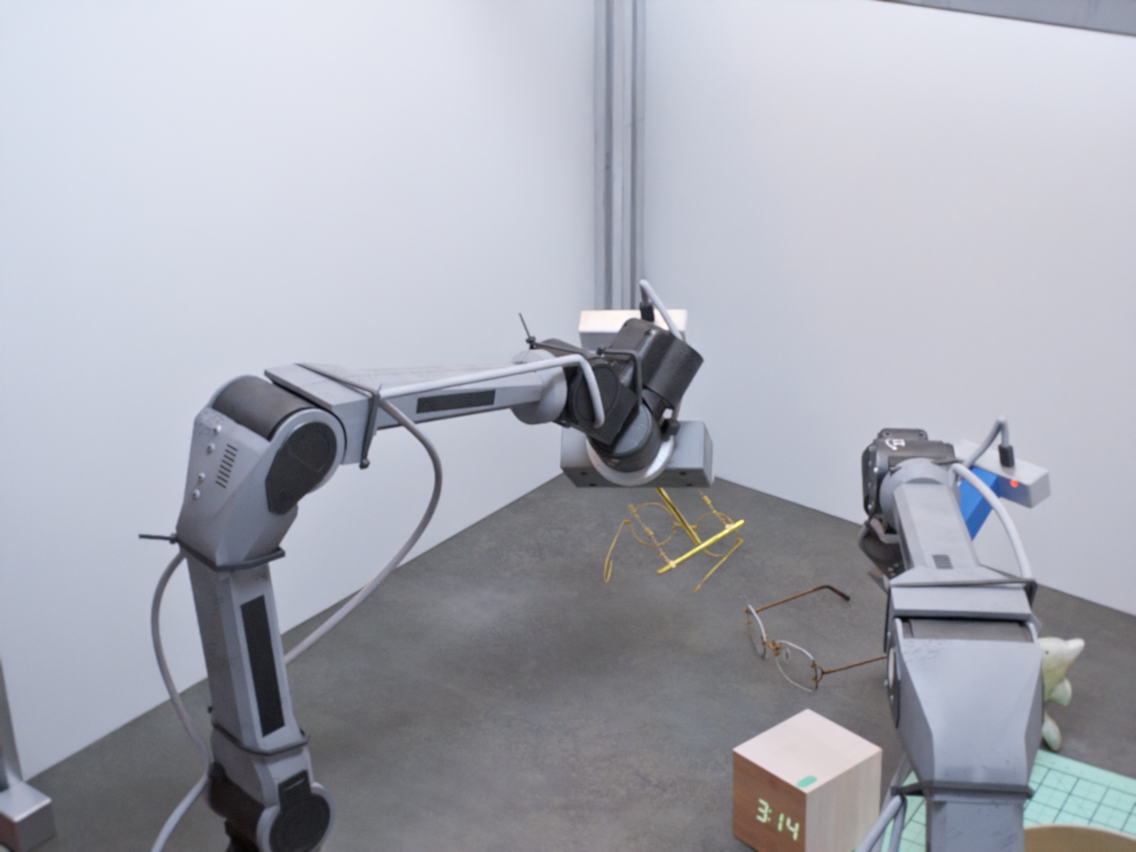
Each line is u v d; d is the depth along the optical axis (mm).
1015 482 1320
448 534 1830
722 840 1375
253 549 1105
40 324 1338
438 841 1376
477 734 1509
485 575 1760
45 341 1347
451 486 1812
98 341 1388
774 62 1720
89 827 1394
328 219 1561
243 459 1086
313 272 1564
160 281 1424
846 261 1748
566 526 1854
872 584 1738
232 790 1212
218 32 1402
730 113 1774
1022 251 1620
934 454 1231
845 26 1655
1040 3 590
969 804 926
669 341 1341
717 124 1789
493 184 1735
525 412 1273
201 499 1110
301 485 1102
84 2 1292
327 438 1105
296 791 1186
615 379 1300
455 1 1618
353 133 1557
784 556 1791
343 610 1275
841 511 1863
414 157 1631
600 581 1748
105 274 1376
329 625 1269
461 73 1652
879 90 1656
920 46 1613
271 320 1538
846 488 1848
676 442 1409
